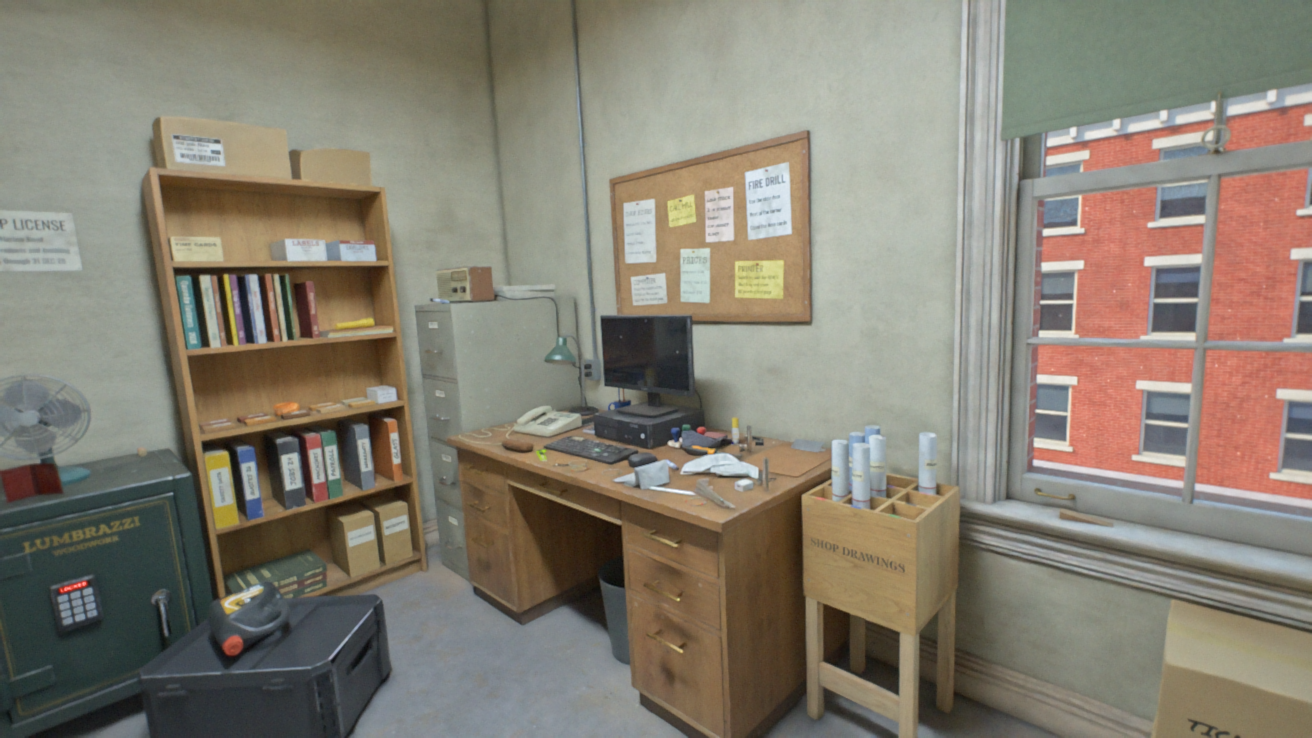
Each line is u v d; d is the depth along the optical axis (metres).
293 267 2.544
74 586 1.797
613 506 1.841
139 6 2.263
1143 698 1.575
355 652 1.886
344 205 2.790
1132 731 1.584
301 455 2.599
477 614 2.508
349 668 1.851
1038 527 1.662
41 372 2.139
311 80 2.692
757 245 2.221
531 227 3.249
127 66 2.250
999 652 1.818
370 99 2.877
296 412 2.528
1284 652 1.248
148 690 1.702
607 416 2.342
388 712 1.938
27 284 2.101
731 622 1.585
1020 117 1.559
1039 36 1.507
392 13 2.924
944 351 1.812
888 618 1.593
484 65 3.290
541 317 2.883
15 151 2.060
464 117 3.226
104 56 2.204
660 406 2.406
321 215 2.723
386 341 2.849
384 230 2.688
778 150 2.105
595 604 2.543
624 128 2.645
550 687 2.022
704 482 1.731
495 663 2.169
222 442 2.509
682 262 2.494
